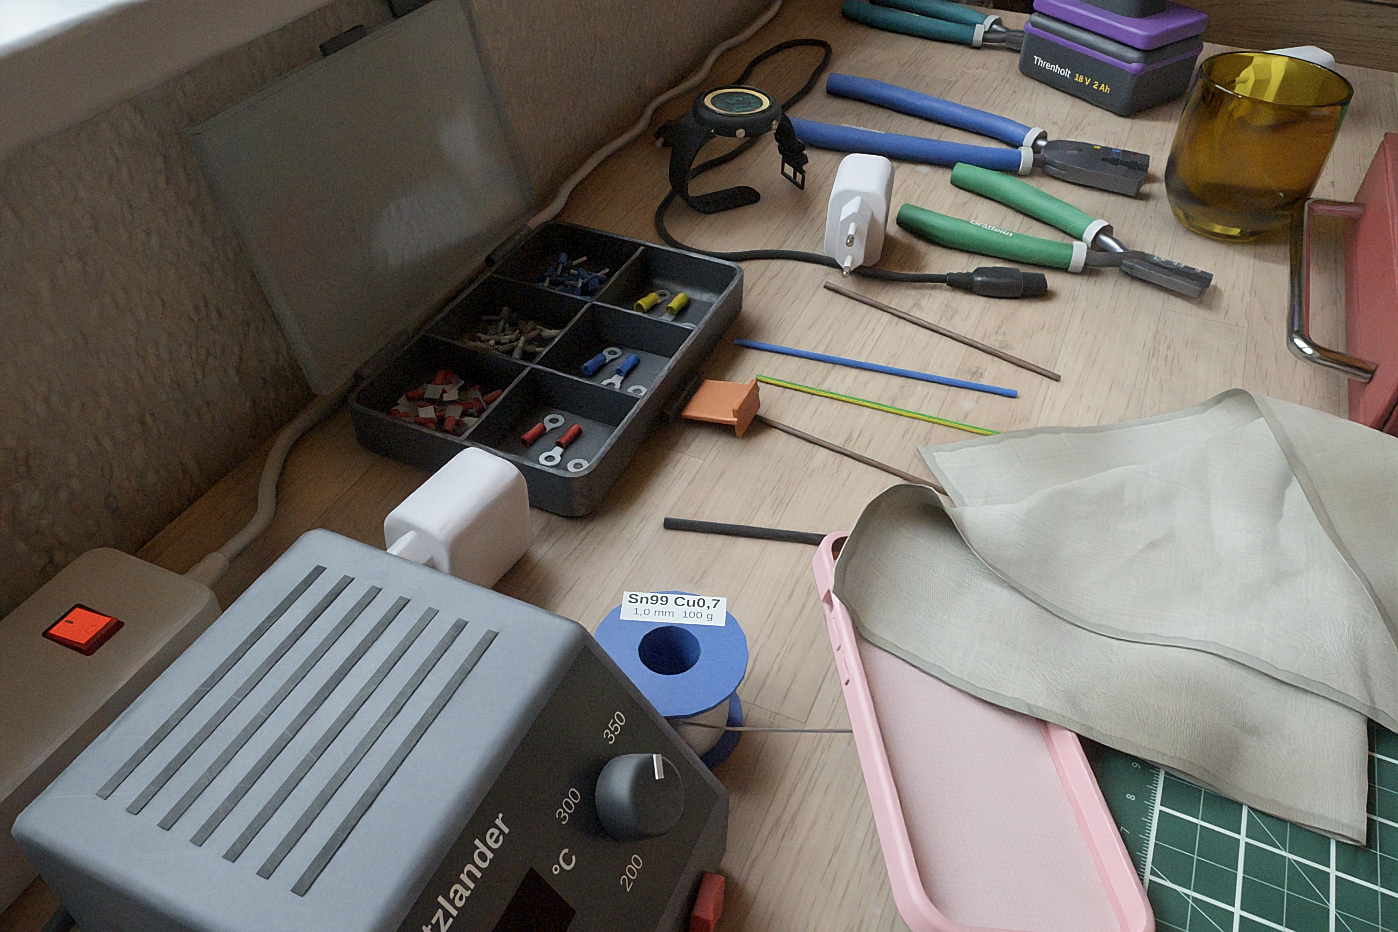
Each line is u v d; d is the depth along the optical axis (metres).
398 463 0.457
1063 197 0.649
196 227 0.418
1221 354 0.529
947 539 0.406
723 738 0.355
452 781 0.244
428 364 0.496
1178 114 0.744
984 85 0.775
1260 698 0.361
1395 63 1.468
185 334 0.429
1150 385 0.509
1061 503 0.435
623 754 0.277
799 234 0.609
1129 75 0.717
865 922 0.311
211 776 0.243
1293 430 0.446
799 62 0.801
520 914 0.242
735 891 0.318
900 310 0.553
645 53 0.741
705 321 0.496
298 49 0.442
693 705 0.323
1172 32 0.708
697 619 0.348
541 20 0.606
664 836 0.279
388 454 0.453
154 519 0.441
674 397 0.478
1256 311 0.558
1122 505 0.438
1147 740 0.346
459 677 0.265
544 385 0.474
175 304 0.420
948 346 0.529
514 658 0.270
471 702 0.260
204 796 0.240
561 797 0.260
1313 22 1.478
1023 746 0.348
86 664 0.330
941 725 0.343
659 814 0.263
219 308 0.442
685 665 0.358
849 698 0.335
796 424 0.481
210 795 0.240
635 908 0.266
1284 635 0.377
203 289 0.431
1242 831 0.333
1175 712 0.353
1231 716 0.355
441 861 0.233
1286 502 0.432
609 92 0.708
